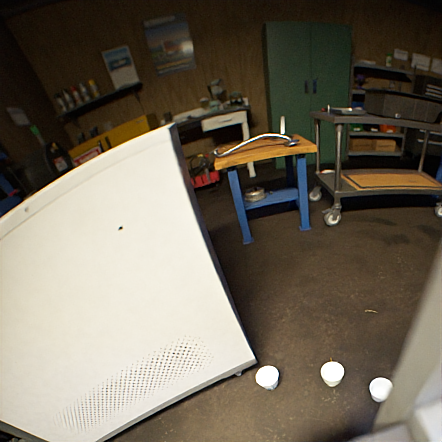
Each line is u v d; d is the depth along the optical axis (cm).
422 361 23.5
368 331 119.1
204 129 152.1
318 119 121.0
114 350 52.9
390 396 35.0
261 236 156.6
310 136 212.7
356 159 267.2
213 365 83.5
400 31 118.3
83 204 23.2
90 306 39.4
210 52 98.1
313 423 96.7
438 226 177.2
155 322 56.1
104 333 47.2
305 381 105.0
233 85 143.7
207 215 177.2
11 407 33.9
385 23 108.3
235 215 174.4
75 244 27.3
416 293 134.2
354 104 208.6
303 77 142.2
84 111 81.8
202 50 92.8
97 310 41.5
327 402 101.1
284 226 163.7
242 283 132.0
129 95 96.8
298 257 144.7
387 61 147.1
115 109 100.4
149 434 88.5
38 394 40.3
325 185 151.6
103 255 33.9
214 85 122.0
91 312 40.6
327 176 159.1
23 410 38.0
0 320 21.7
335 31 99.2
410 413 31.0
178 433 90.3
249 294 127.8
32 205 15.7
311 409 99.4
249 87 153.3
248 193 143.1
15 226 15.3
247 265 140.1
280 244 151.6
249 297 126.7
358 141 245.0
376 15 98.7
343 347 114.0
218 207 184.6
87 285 35.5
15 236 16.3
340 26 94.9
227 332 75.3
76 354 44.3
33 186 55.7
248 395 100.5
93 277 35.4
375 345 115.5
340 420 97.9
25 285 23.2
